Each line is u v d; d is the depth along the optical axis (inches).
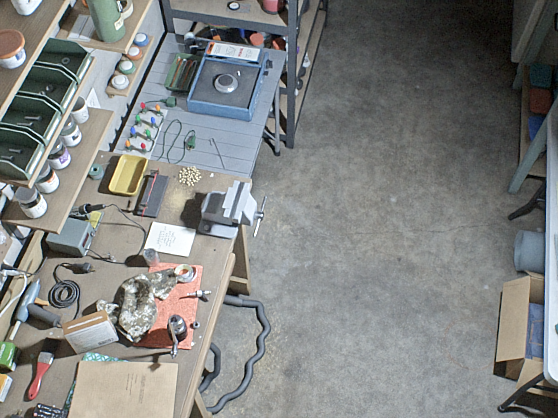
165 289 78.64
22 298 77.60
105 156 90.32
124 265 81.30
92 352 75.33
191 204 85.98
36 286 78.50
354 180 131.21
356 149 135.33
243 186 81.62
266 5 107.63
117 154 90.48
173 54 110.63
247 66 105.23
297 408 107.24
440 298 117.42
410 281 119.26
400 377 109.83
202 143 100.43
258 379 109.87
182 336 74.58
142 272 80.76
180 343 75.65
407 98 142.61
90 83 89.88
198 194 86.81
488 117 139.60
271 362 111.42
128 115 106.33
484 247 122.85
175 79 107.36
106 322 72.01
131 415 71.19
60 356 75.10
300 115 140.30
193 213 85.24
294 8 102.96
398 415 106.48
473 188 129.95
